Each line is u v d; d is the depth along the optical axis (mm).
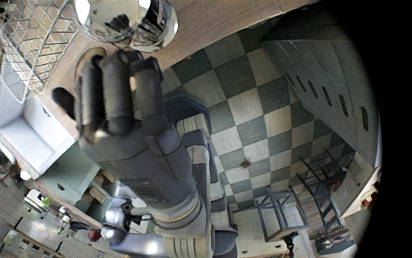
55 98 92
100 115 79
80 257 1456
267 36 639
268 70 860
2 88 404
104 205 1696
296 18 399
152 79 69
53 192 1094
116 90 71
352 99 274
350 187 994
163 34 211
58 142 901
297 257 1295
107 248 1806
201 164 263
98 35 115
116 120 71
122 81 72
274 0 137
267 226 1728
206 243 140
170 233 128
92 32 112
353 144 413
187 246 150
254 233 1783
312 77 482
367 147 291
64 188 1205
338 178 811
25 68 317
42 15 209
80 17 96
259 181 1660
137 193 120
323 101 529
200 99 1168
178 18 208
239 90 1034
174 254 156
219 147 1450
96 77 79
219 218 355
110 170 101
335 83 329
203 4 181
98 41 126
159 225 143
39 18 213
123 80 74
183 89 1142
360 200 563
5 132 662
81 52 278
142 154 79
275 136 1206
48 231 1278
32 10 195
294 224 1696
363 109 240
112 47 265
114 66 71
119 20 101
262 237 1654
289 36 427
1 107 496
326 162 1197
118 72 71
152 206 129
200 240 145
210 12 188
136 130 74
